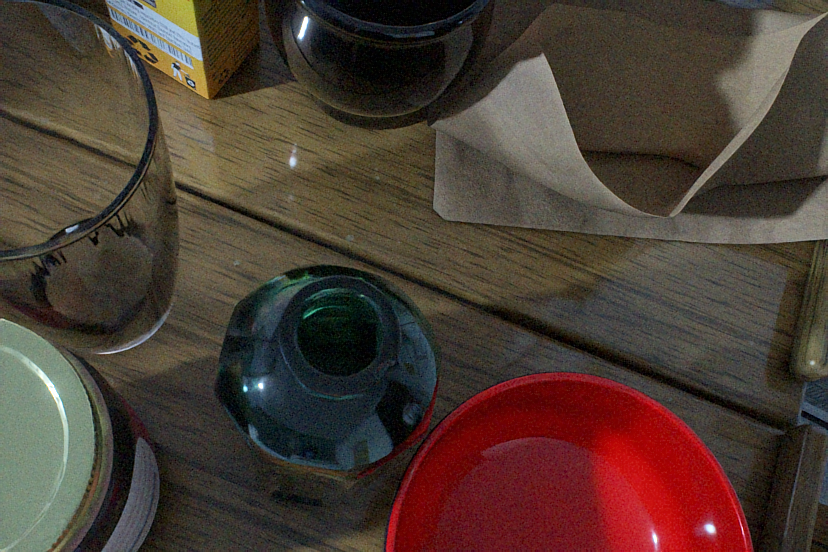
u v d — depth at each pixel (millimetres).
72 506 221
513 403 342
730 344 403
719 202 422
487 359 384
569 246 406
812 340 388
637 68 424
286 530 350
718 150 429
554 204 409
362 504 357
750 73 441
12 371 230
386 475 362
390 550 291
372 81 339
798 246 424
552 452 363
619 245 410
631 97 418
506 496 358
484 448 357
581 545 357
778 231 413
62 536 220
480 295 393
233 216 387
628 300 402
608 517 360
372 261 394
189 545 343
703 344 401
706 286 410
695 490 333
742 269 416
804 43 369
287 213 391
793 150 401
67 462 224
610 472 361
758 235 415
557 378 318
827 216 409
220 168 393
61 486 222
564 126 351
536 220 405
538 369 386
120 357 361
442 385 377
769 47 441
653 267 409
